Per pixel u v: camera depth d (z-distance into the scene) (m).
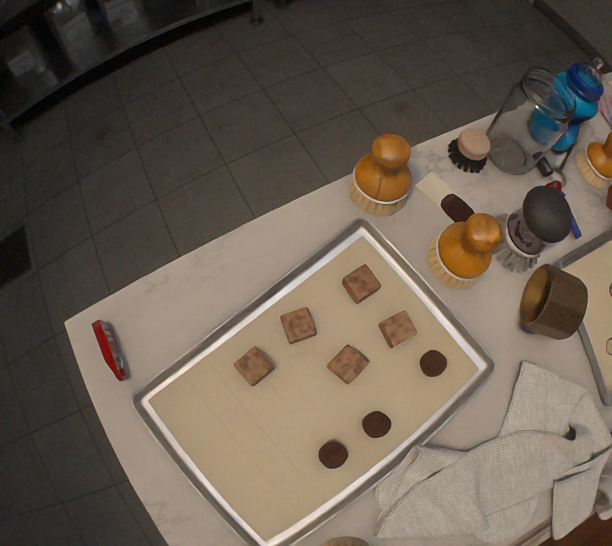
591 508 0.280
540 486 0.312
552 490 0.316
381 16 1.815
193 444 0.338
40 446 1.110
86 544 0.988
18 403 1.158
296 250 0.406
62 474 1.081
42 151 1.530
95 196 1.441
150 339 0.375
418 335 0.374
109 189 1.450
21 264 1.343
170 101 1.595
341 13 1.814
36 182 1.473
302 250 0.406
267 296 0.383
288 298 0.385
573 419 0.337
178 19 1.534
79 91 1.651
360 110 1.571
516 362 0.367
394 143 0.350
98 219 1.407
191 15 1.541
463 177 0.437
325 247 0.393
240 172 1.467
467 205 0.422
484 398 0.356
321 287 0.389
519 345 0.373
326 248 0.397
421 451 0.309
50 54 1.515
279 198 1.431
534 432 0.328
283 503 0.320
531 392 0.348
